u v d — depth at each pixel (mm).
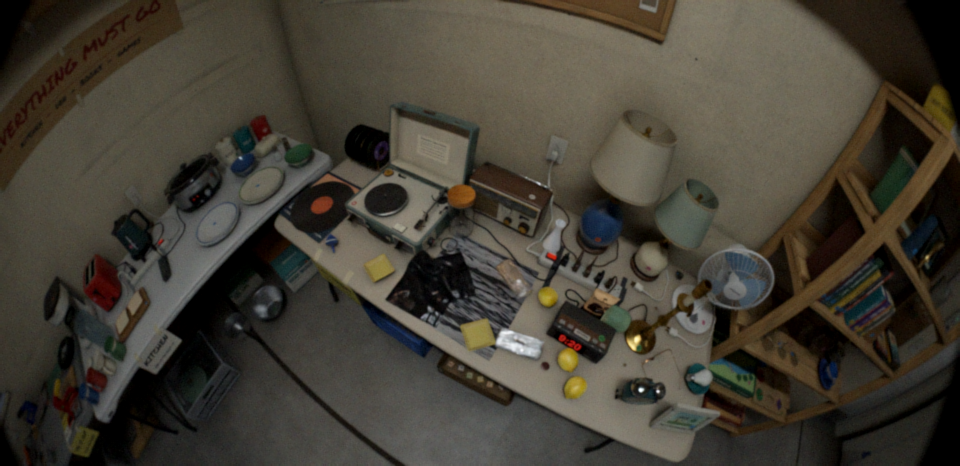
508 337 841
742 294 651
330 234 1021
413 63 1131
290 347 1489
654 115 781
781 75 428
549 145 1093
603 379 783
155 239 1010
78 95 404
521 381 786
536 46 835
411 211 1048
